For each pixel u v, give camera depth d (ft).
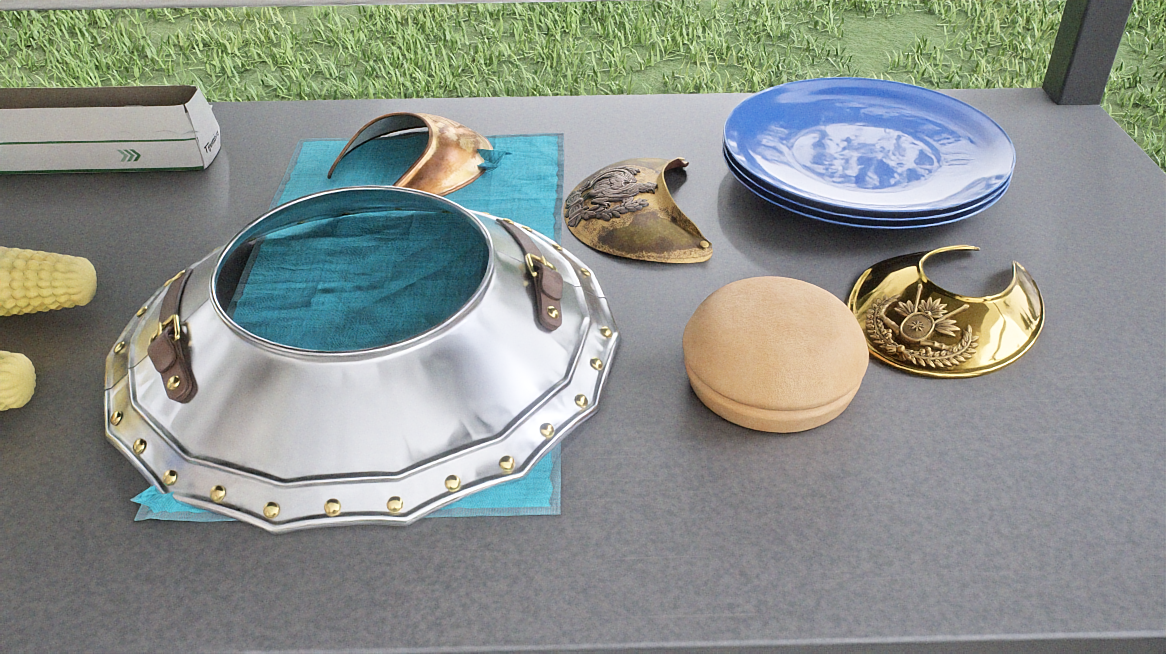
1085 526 1.548
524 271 1.844
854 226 2.113
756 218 2.260
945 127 2.439
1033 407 1.761
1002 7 7.297
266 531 1.545
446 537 1.543
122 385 1.757
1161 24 7.104
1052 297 2.015
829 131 2.457
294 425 1.573
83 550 1.530
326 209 2.079
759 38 6.951
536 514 1.575
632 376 1.837
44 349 1.915
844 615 1.424
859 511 1.576
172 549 1.530
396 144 2.547
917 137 2.427
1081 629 1.402
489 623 1.420
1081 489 1.608
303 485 1.551
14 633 1.414
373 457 1.566
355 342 1.918
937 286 1.923
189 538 1.547
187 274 1.897
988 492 1.605
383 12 7.459
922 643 1.396
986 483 1.620
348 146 2.407
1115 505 1.581
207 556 1.519
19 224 2.271
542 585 1.470
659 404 1.776
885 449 1.683
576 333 1.823
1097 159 2.459
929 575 1.478
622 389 1.809
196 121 2.406
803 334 1.678
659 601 1.446
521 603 1.446
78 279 1.936
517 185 2.380
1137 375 1.825
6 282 1.911
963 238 2.188
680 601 1.446
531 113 2.688
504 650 1.390
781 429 1.696
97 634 1.412
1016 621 1.414
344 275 2.093
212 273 1.728
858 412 1.755
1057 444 1.688
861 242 2.179
